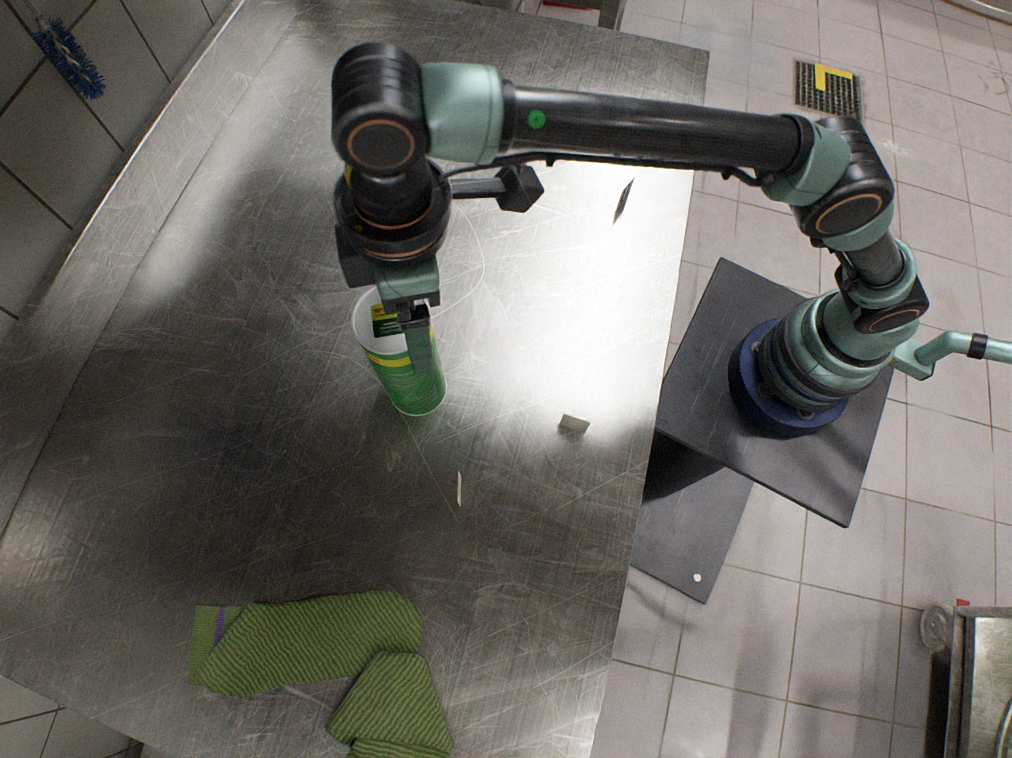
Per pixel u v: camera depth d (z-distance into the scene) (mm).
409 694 490
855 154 323
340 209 315
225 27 703
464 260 681
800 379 678
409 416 608
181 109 671
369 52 240
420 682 495
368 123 235
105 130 591
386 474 585
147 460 586
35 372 556
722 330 850
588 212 710
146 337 640
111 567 544
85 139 567
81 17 513
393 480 582
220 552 552
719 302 867
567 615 536
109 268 627
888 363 675
